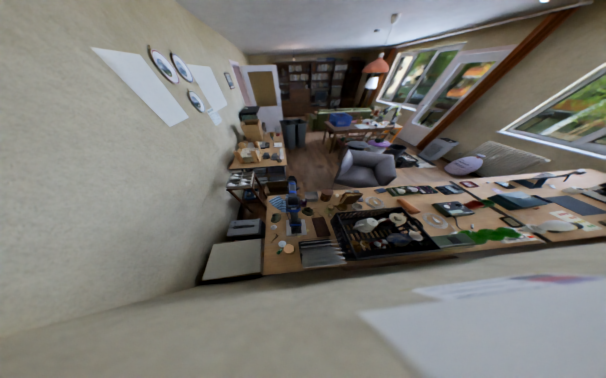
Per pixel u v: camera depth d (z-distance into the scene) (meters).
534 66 1.705
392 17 1.597
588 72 1.417
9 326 0.342
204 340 0.207
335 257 0.632
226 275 0.918
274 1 1.218
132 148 0.675
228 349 0.177
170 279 0.772
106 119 0.591
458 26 2.128
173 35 1.082
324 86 5.198
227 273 0.927
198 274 0.984
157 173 0.785
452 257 0.923
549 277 0.316
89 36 0.574
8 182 0.366
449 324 0.174
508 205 1.041
